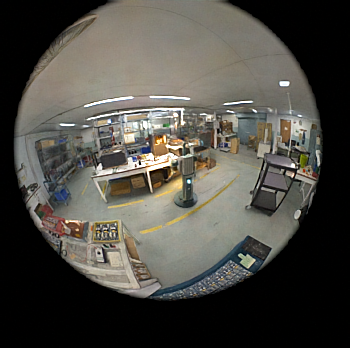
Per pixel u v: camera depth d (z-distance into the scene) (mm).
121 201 1727
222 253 425
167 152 2493
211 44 360
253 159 2824
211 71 833
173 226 1132
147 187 2310
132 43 345
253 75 589
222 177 2300
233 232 703
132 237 672
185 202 1578
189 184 1500
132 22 135
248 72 581
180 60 665
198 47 435
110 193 1963
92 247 204
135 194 2017
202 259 438
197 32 257
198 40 345
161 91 1634
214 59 570
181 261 471
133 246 541
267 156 913
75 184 2005
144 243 790
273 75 317
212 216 1185
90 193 1790
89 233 338
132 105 2414
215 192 1793
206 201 1594
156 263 447
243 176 2041
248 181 1757
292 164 384
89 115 2117
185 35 307
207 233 873
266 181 816
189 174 1450
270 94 850
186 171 1445
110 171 1646
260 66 345
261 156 2518
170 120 3351
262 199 872
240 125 5149
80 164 3422
